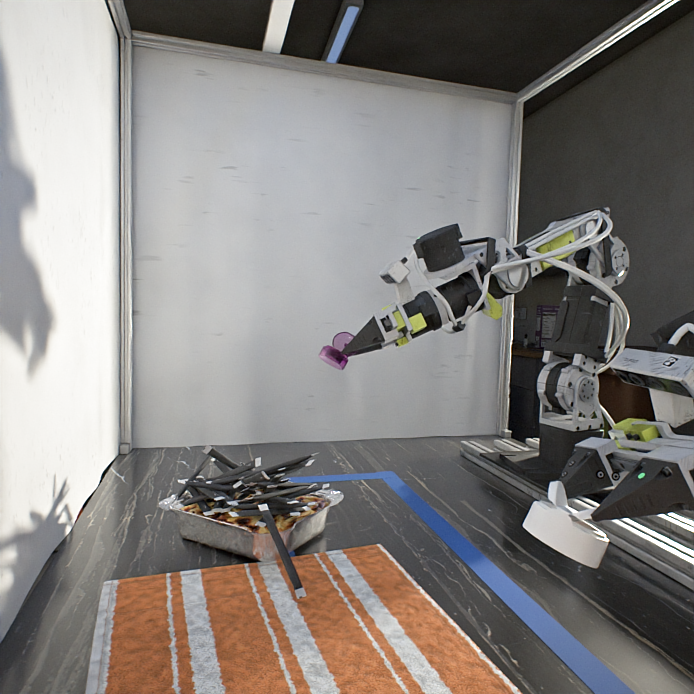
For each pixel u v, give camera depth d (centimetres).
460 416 128.6
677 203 253.9
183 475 91.9
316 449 112.0
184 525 65.5
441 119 121.6
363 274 119.1
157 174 106.2
